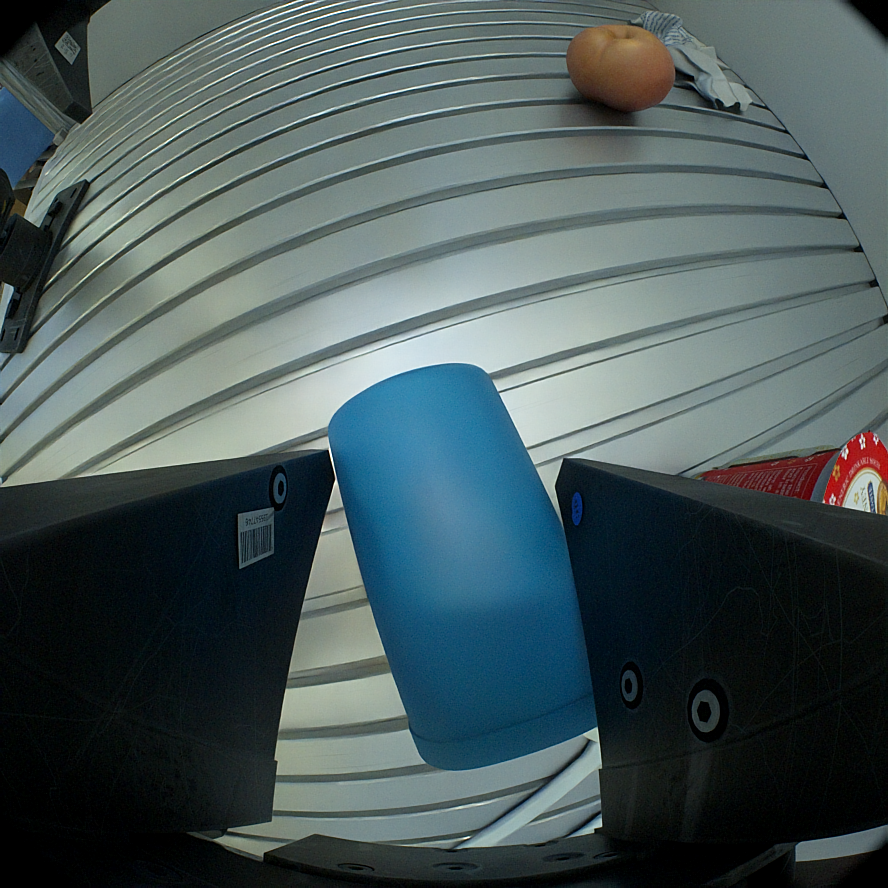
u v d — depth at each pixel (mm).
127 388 202
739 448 198
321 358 199
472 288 193
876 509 75
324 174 200
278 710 56
